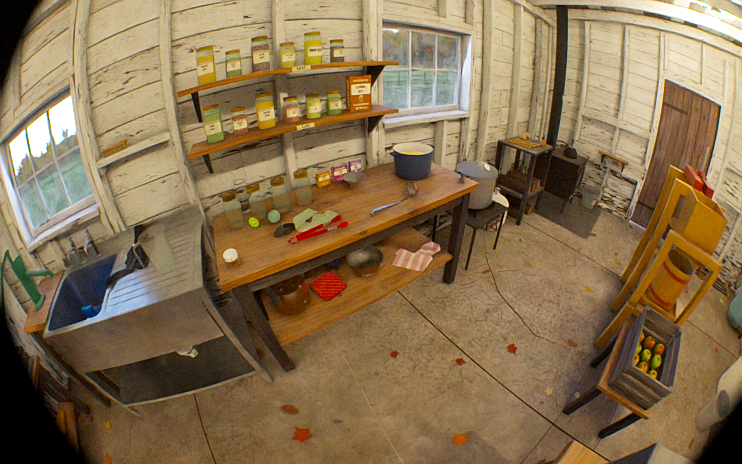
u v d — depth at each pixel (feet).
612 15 5.674
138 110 2.688
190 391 2.721
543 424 2.842
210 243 4.042
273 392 3.673
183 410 2.660
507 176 8.953
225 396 3.317
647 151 6.861
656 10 3.173
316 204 4.406
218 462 1.970
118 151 2.512
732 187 3.129
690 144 4.941
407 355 4.661
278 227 3.658
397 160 5.141
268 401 3.474
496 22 6.776
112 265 2.566
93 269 2.245
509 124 9.171
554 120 8.693
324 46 4.384
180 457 1.665
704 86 3.403
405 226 4.474
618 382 2.031
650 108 6.333
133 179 3.004
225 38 3.221
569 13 7.277
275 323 4.181
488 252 7.432
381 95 5.249
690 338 2.731
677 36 3.748
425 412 3.518
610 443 1.817
